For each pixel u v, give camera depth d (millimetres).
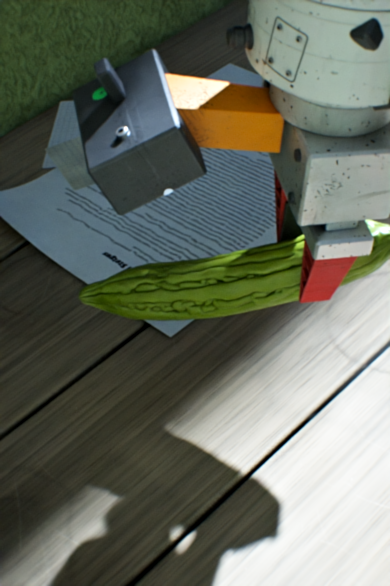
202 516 564
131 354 660
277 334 660
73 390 642
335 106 458
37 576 543
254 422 606
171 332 669
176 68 929
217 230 744
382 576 520
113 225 762
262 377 633
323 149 464
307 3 417
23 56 876
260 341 656
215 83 485
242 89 487
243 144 485
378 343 644
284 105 474
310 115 466
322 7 415
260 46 450
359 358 636
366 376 624
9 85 877
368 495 558
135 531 557
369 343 645
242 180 788
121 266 725
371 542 536
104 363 657
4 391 647
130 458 596
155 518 562
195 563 538
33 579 542
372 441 586
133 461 594
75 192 799
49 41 890
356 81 434
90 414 625
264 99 485
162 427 611
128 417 620
